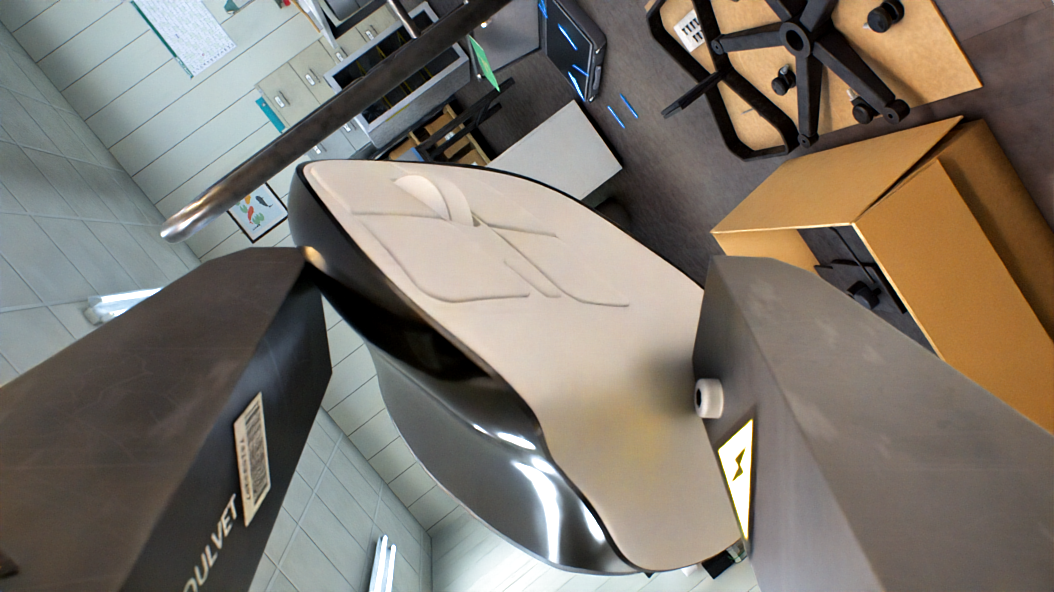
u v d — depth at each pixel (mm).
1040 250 1399
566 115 3310
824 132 1825
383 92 819
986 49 1254
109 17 6074
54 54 6033
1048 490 70
